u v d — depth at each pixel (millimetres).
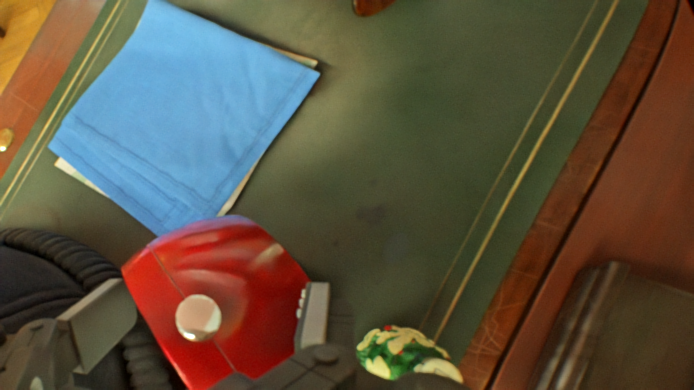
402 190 196
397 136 203
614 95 180
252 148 219
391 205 196
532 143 184
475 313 174
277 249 130
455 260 181
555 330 161
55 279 187
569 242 171
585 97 182
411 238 189
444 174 192
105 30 285
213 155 223
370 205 199
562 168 179
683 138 168
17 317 155
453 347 174
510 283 174
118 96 253
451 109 198
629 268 149
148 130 241
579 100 182
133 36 256
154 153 235
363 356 168
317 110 220
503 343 169
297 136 220
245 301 117
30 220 264
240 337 114
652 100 174
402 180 197
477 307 175
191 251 131
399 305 184
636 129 174
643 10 183
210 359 113
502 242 178
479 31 203
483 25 203
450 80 202
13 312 157
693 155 166
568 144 179
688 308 146
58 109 280
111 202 248
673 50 176
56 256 206
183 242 136
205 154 224
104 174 247
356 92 215
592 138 178
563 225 173
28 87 296
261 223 214
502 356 171
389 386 73
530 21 197
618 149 174
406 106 205
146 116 244
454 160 192
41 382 94
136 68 254
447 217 187
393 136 203
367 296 189
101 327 134
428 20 213
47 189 266
